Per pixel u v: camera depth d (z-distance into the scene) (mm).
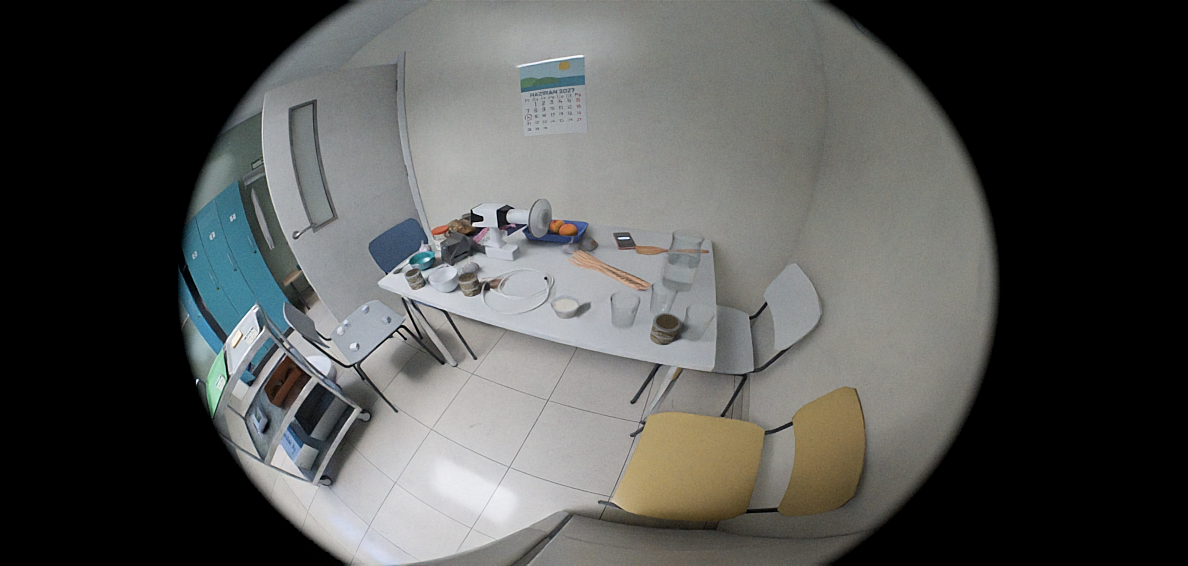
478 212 852
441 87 908
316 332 760
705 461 567
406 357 1375
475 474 819
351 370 1211
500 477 824
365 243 1253
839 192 593
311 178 734
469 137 1120
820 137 618
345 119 731
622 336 666
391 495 585
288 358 646
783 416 686
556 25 584
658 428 685
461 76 850
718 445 606
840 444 294
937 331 149
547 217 855
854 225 521
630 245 1046
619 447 982
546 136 1034
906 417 149
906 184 237
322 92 447
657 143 926
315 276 932
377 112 911
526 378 1318
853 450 241
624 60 685
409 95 957
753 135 755
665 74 691
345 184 969
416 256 959
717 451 589
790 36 303
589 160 1068
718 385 1234
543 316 730
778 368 898
